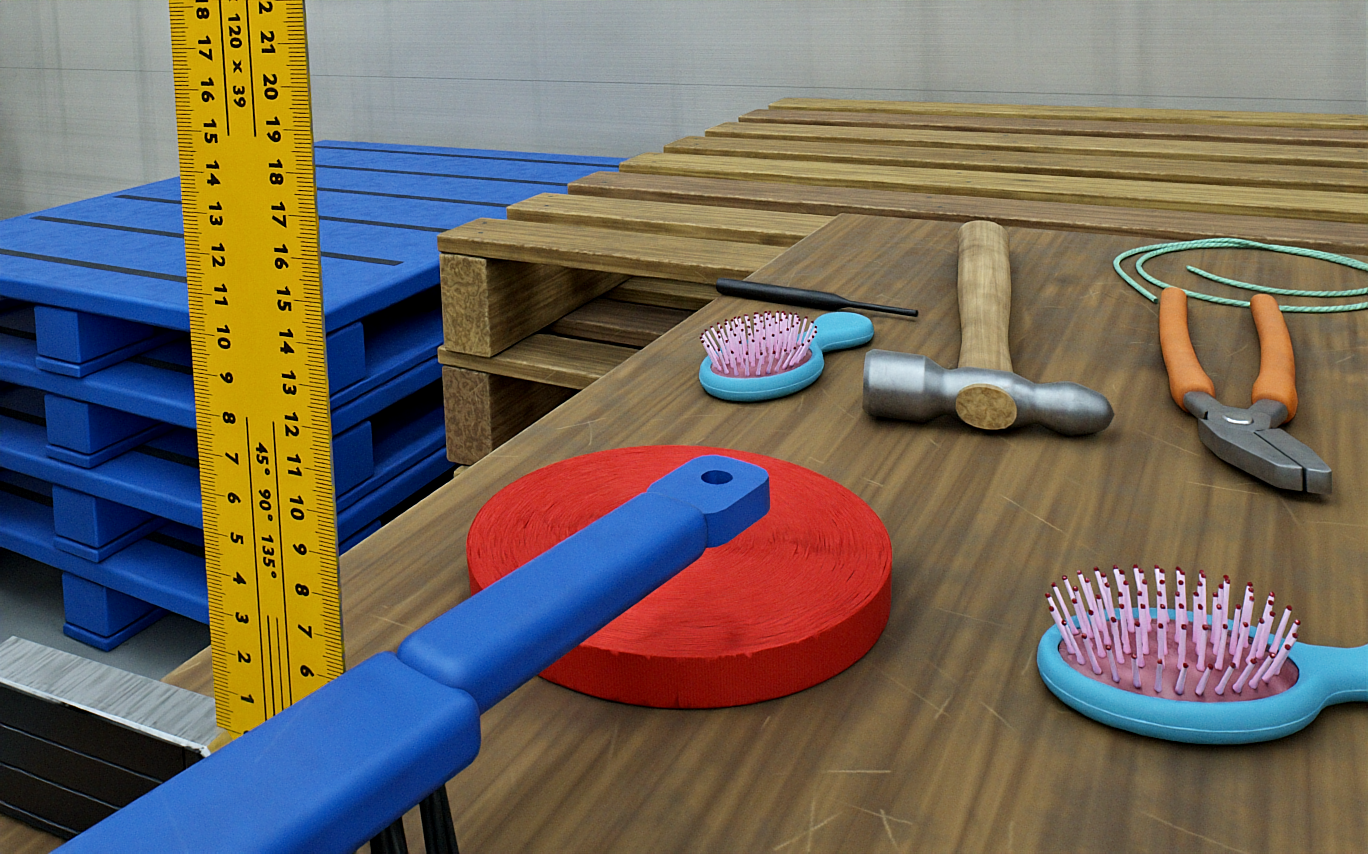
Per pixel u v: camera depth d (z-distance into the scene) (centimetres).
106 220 229.7
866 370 55.6
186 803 23.7
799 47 248.4
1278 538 43.9
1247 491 47.5
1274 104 204.1
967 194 157.7
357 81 313.3
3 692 32.4
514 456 54.2
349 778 24.2
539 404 154.0
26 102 389.5
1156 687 33.8
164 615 196.1
